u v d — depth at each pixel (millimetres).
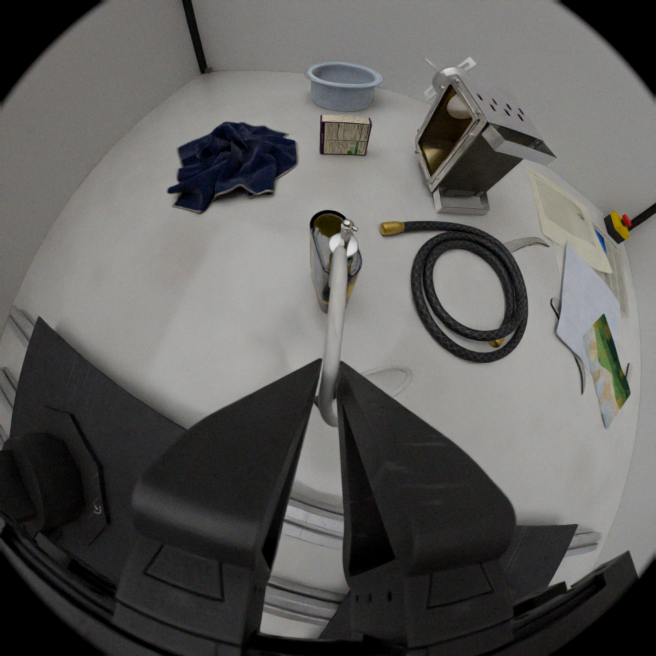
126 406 237
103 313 309
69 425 213
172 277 329
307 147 408
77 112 259
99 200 366
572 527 212
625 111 182
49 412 212
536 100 331
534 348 333
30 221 285
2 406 237
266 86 480
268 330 318
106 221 352
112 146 414
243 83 487
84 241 340
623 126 217
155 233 347
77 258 331
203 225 354
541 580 187
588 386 322
